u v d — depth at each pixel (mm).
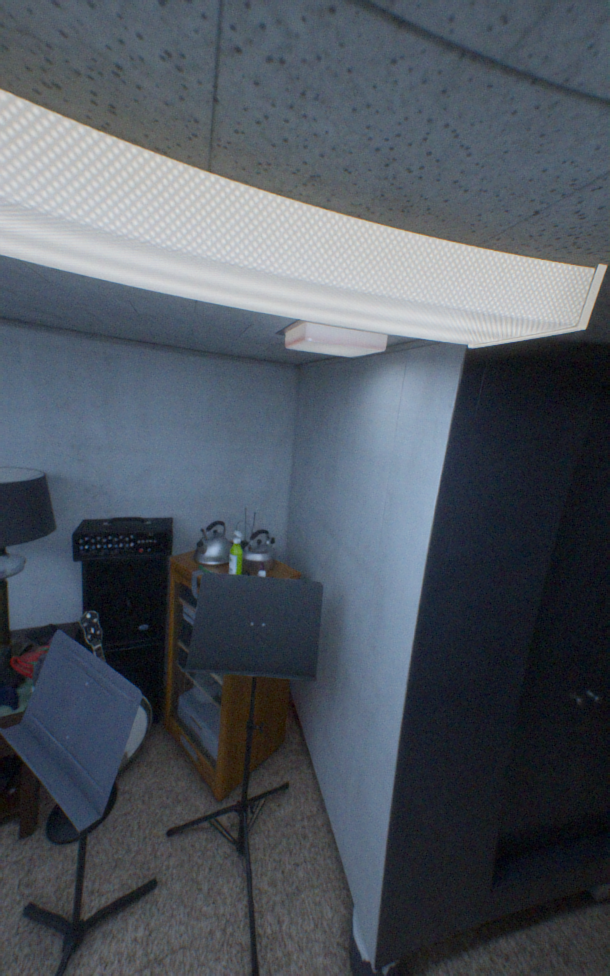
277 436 2396
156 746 2200
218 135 333
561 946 1683
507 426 1060
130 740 2073
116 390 2067
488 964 1599
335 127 308
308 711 2105
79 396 2026
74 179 351
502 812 1573
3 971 1516
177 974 1495
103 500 2185
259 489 2449
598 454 1264
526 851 1668
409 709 1222
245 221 394
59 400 2007
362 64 259
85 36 274
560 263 517
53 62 299
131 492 2217
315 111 296
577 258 515
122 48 276
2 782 1887
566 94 276
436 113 289
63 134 344
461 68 258
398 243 446
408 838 1354
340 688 1687
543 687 1481
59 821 1848
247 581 1512
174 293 554
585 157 332
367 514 1447
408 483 1183
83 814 1157
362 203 404
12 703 1688
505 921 1707
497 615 1239
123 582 2089
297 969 1518
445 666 1225
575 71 262
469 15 231
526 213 409
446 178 357
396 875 1373
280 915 1625
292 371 2322
